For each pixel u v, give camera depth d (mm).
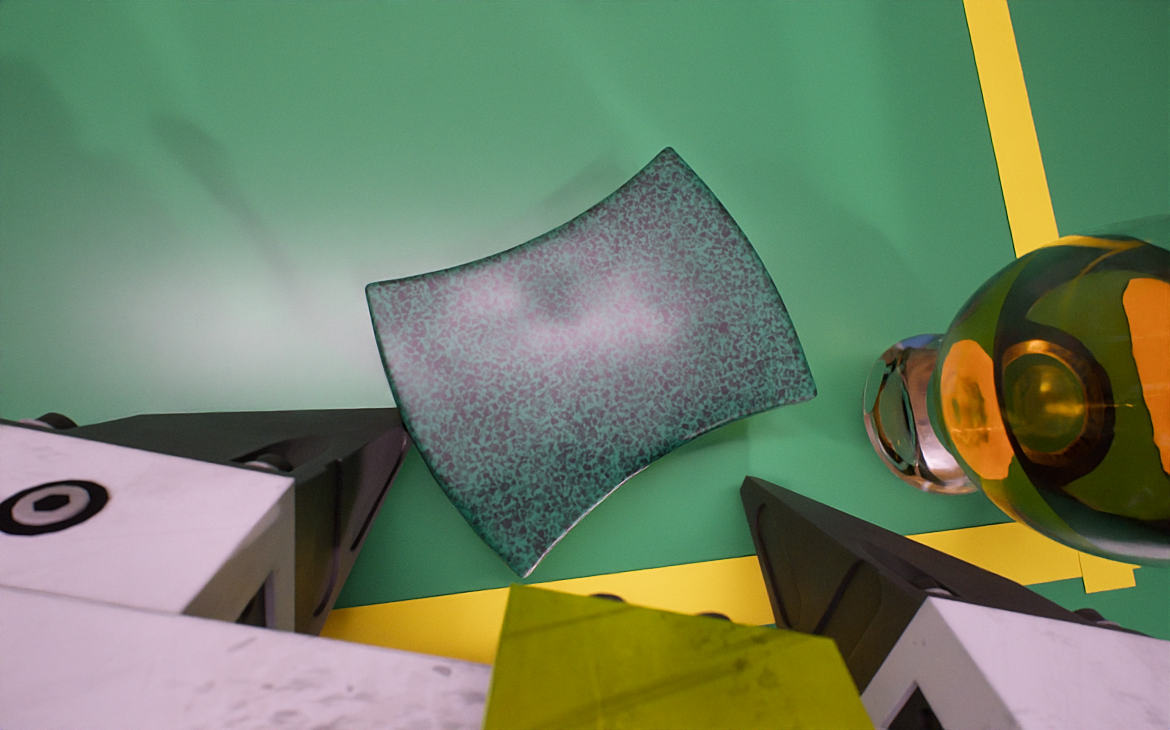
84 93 136
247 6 146
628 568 138
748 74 167
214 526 55
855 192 166
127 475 59
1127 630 79
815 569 98
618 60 161
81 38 138
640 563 138
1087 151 183
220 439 77
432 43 153
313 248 139
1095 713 60
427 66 152
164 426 77
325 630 125
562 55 159
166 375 129
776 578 113
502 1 158
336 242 140
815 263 160
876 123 172
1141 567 160
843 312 159
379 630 127
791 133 166
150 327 130
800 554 104
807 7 175
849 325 158
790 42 172
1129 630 80
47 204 131
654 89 161
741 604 140
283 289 136
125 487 57
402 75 150
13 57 135
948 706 65
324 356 135
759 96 167
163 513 55
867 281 162
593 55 160
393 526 131
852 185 166
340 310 137
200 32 143
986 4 186
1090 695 62
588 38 161
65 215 131
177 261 133
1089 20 193
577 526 137
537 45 158
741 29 170
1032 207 175
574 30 161
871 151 170
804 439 151
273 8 147
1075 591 156
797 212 162
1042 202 176
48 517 51
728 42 168
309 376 133
